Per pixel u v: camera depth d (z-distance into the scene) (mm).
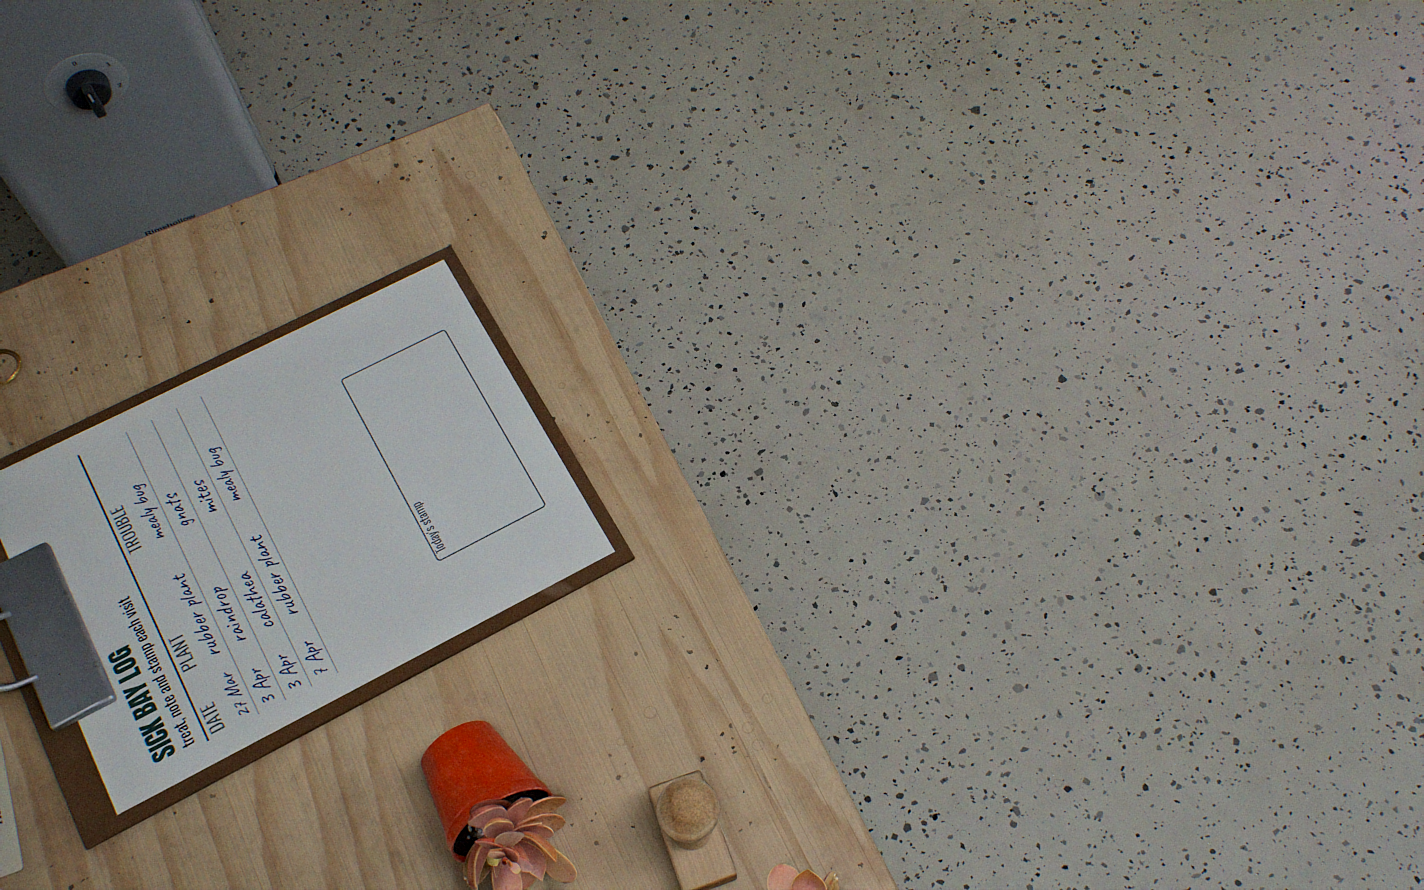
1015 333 1924
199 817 836
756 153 2032
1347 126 2033
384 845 829
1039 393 1892
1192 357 1908
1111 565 1805
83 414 930
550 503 899
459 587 880
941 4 2120
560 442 915
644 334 1931
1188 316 1930
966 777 1713
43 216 1655
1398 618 1776
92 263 970
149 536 894
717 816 770
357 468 909
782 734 849
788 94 2067
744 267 1966
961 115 2050
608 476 910
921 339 1923
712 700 857
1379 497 1833
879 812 1699
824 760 843
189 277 966
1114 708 1740
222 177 1720
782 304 1945
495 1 2133
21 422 929
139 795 837
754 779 840
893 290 1950
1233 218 1983
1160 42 2090
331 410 924
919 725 1736
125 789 838
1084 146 2028
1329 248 1964
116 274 967
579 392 931
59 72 1509
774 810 833
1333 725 1730
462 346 939
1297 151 2020
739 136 2043
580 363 939
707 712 854
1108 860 1676
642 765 844
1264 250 1964
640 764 844
